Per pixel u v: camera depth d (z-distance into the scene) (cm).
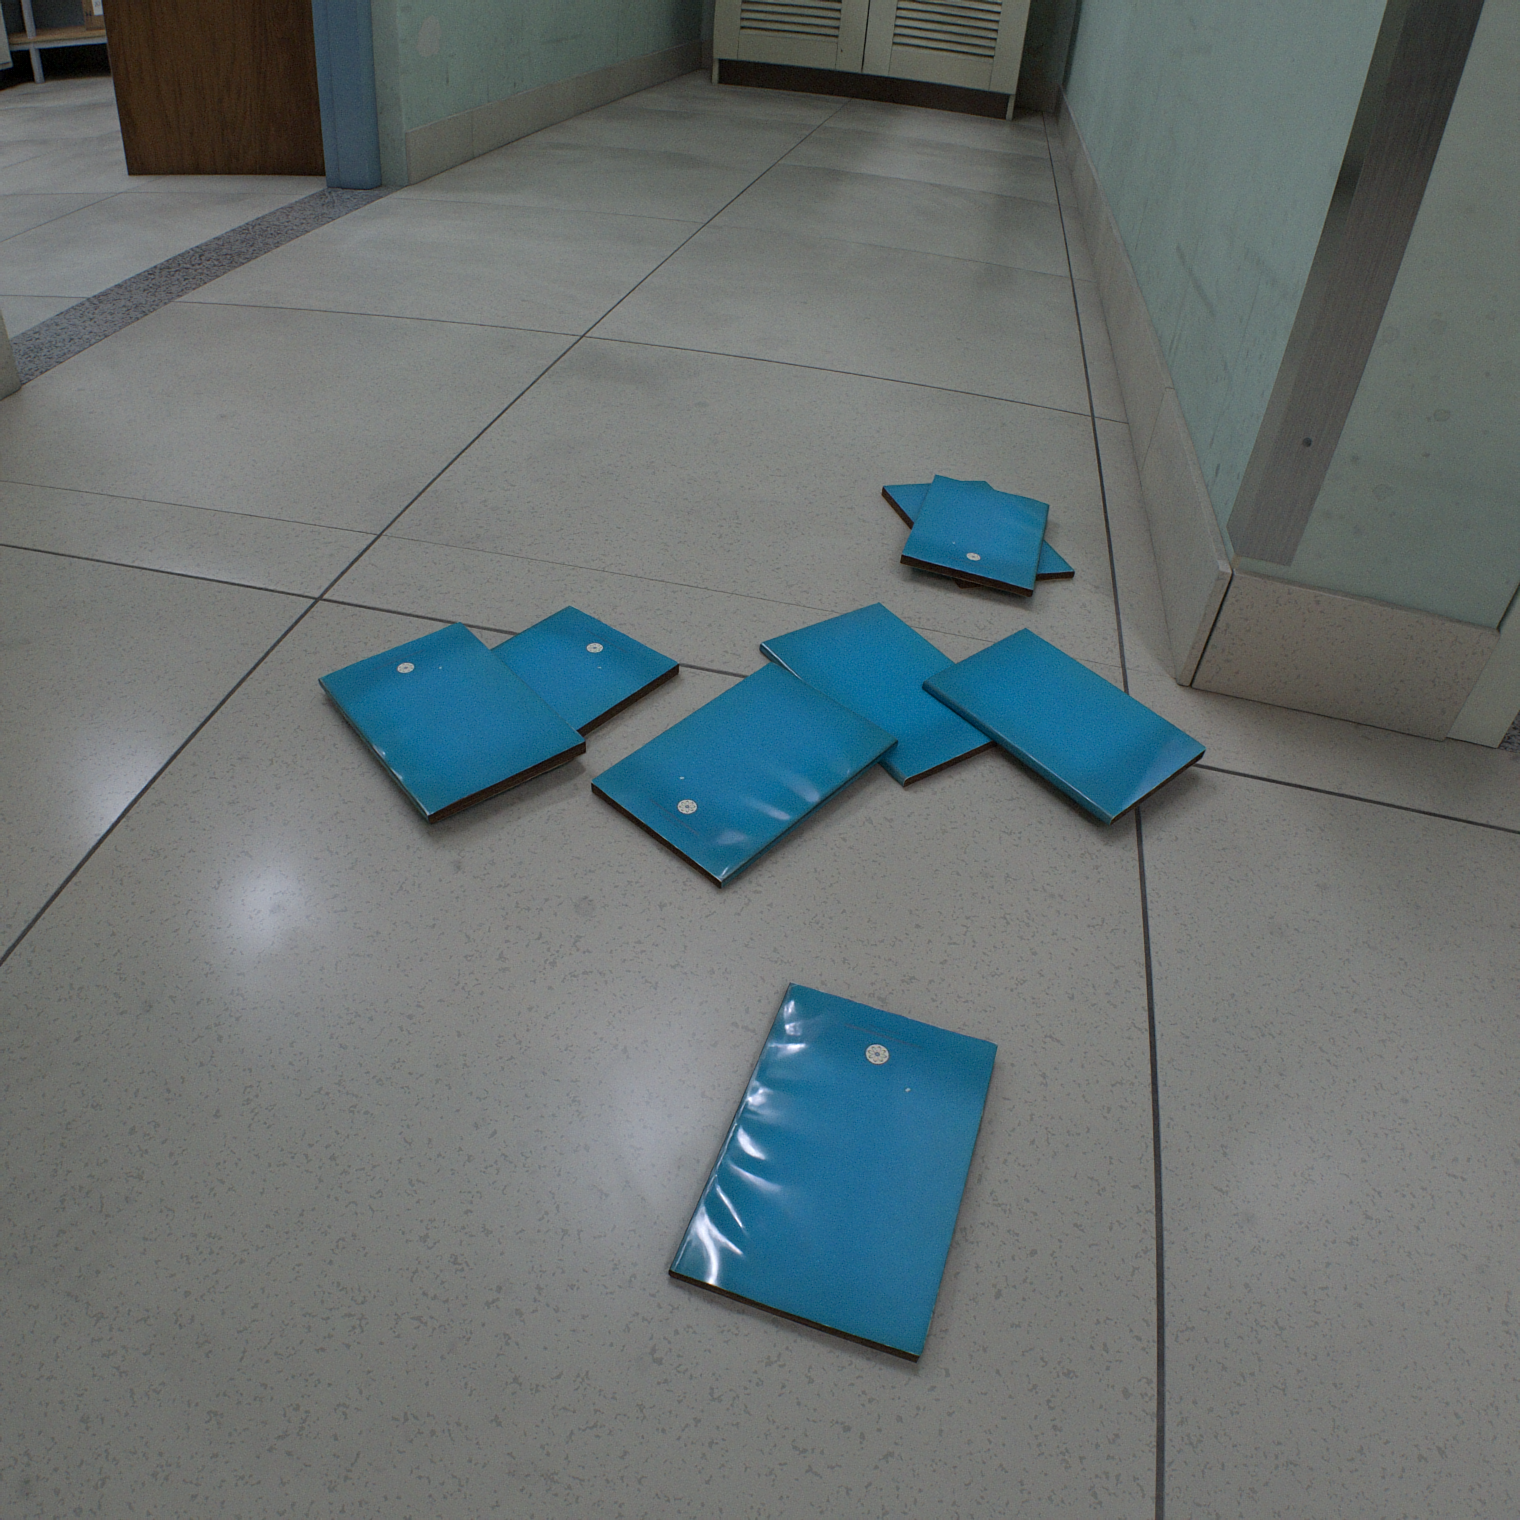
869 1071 50.1
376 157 179.1
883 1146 47.0
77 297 132.8
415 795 60.8
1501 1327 41.1
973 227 181.4
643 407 108.0
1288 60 70.1
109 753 63.8
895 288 147.0
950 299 145.3
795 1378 39.6
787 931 57.4
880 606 80.4
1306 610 71.1
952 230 178.0
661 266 147.3
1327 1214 45.8
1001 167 233.4
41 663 70.2
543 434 101.7
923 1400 39.2
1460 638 69.3
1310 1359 40.4
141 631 73.8
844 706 69.9
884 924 58.2
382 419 102.8
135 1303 38.9
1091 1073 51.6
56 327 123.1
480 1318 40.5
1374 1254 44.2
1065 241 181.1
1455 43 48.1
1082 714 70.6
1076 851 63.5
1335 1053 52.9
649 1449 37.1
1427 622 69.2
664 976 54.6
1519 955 58.7
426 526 87.1
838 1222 44.1
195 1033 49.3
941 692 71.8
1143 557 91.9
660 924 57.1
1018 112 319.8
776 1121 47.8
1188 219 101.2
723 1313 41.5
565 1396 38.4
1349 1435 37.8
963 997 54.8
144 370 111.7
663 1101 49.0
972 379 121.3
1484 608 68.4
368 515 88.1
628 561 84.7
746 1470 36.8
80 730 65.2
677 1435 37.6
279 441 98.3
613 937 56.2
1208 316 88.1
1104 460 107.1
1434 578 68.1
